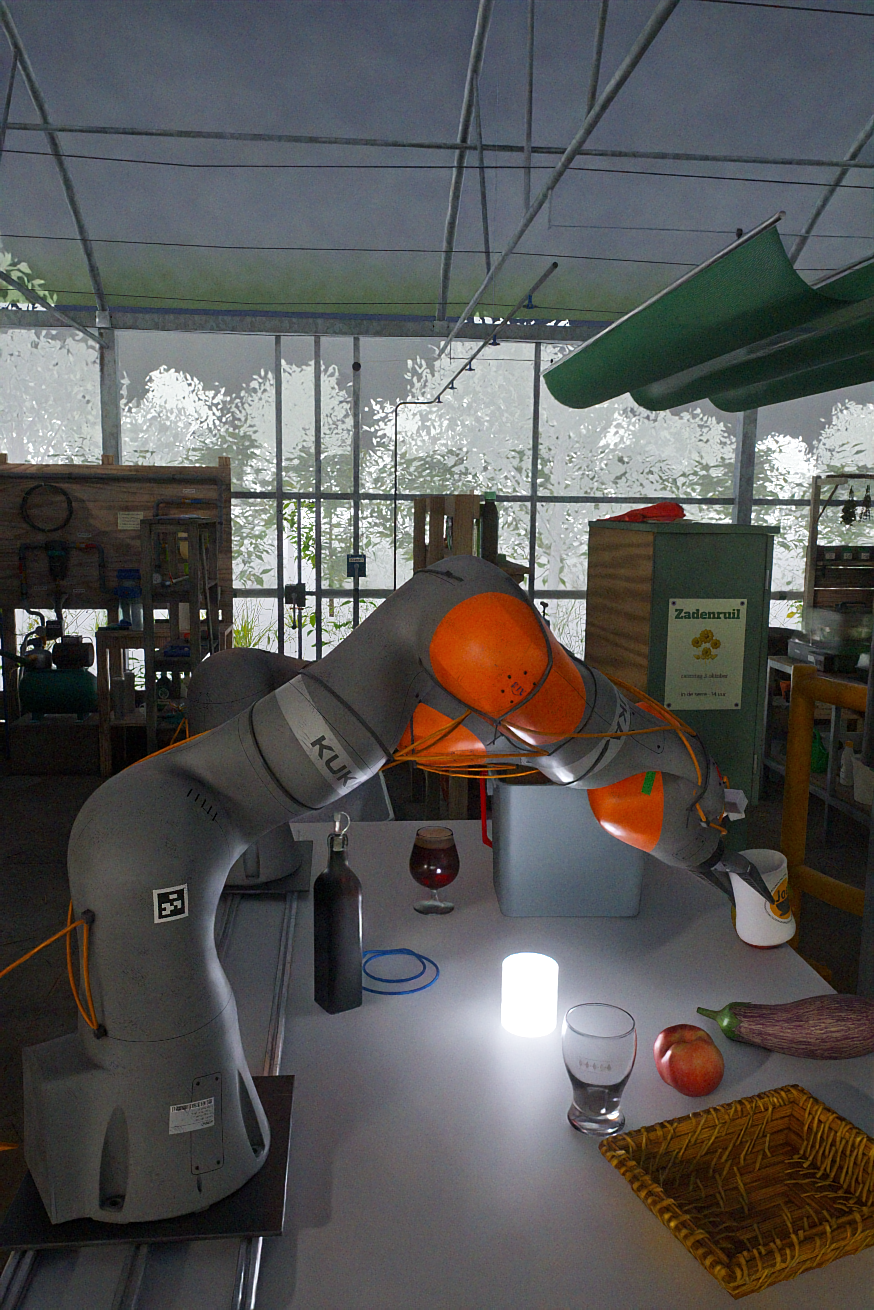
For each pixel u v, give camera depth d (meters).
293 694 1.045
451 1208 1.092
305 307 6.028
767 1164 1.162
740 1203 1.096
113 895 0.978
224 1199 1.063
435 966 1.656
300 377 15.604
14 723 5.839
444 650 1.015
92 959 1.007
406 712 1.087
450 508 4.006
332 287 5.902
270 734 1.031
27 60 4.420
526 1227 1.064
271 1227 1.022
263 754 1.035
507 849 1.834
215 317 5.983
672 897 1.973
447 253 5.653
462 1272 1.001
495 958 1.697
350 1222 1.068
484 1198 1.108
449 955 1.706
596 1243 1.042
